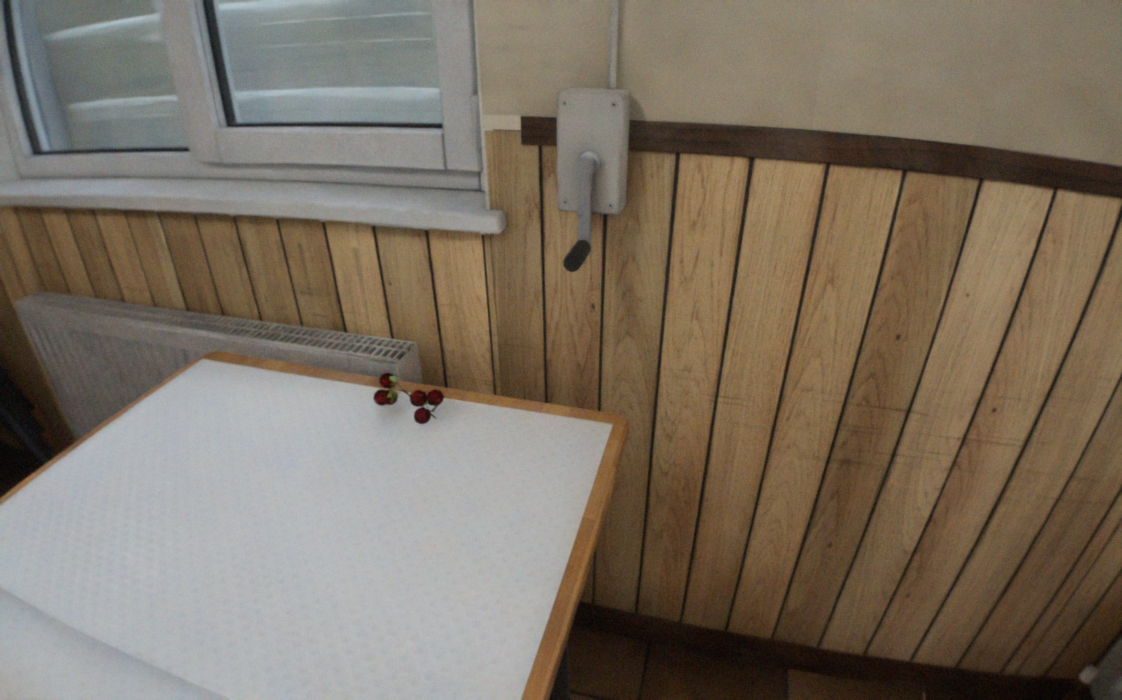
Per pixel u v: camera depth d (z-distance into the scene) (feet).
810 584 3.654
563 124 2.502
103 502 2.202
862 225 2.547
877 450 3.067
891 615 3.617
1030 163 2.217
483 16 2.520
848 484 3.217
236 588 1.881
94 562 1.935
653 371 3.184
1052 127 2.144
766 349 2.953
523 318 3.232
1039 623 3.355
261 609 1.814
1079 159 2.155
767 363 2.989
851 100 2.316
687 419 3.280
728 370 3.065
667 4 2.320
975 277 2.516
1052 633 3.368
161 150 3.798
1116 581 3.064
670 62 2.427
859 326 2.770
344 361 3.282
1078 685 3.244
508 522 2.165
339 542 2.074
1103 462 2.749
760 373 3.026
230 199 3.238
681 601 4.029
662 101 2.512
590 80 2.545
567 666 2.857
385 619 1.801
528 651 1.712
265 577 1.927
